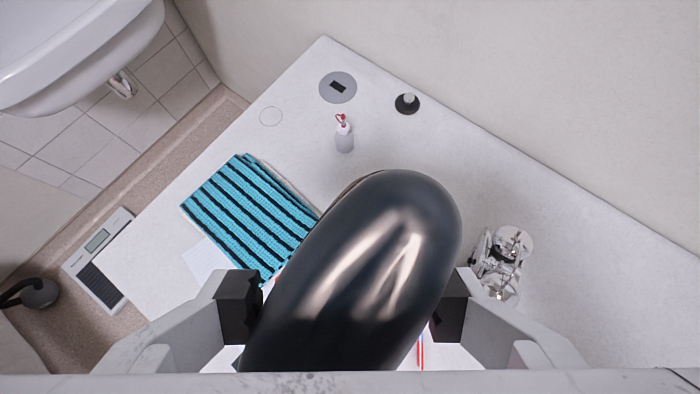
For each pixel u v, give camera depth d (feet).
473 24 1.422
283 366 0.260
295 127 1.927
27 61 1.777
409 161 1.830
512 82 1.525
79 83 2.102
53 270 4.147
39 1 2.342
